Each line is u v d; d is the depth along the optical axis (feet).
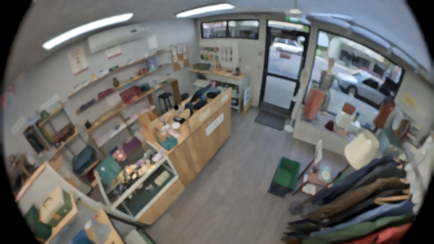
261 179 5.959
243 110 10.427
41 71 1.761
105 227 1.726
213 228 4.139
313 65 6.822
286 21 6.172
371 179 0.994
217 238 3.768
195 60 11.742
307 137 7.469
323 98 6.369
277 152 7.256
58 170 2.641
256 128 9.095
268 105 10.703
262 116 10.166
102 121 5.417
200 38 10.515
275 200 4.946
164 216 4.449
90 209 1.805
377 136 5.106
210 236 3.843
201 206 4.980
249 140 8.211
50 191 0.809
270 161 6.795
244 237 3.737
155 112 9.105
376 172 0.883
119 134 7.373
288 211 4.378
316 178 3.830
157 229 3.883
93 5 1.364
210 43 10.233
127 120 7.318
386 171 0.740
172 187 4.519
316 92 6.118
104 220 1.913
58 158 3.052
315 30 5.410
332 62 5.061
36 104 1.840
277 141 7.969
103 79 5.412
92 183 4.861
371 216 0.543
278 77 8.894
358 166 1.640
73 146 4.331
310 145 7.375
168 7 4.349
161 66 8.296
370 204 0.696
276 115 10.206
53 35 1.087
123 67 5.741
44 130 2.313
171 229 3.984
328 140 6.536
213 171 6.523
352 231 0.652
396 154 3.029
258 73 9.553
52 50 1.842
